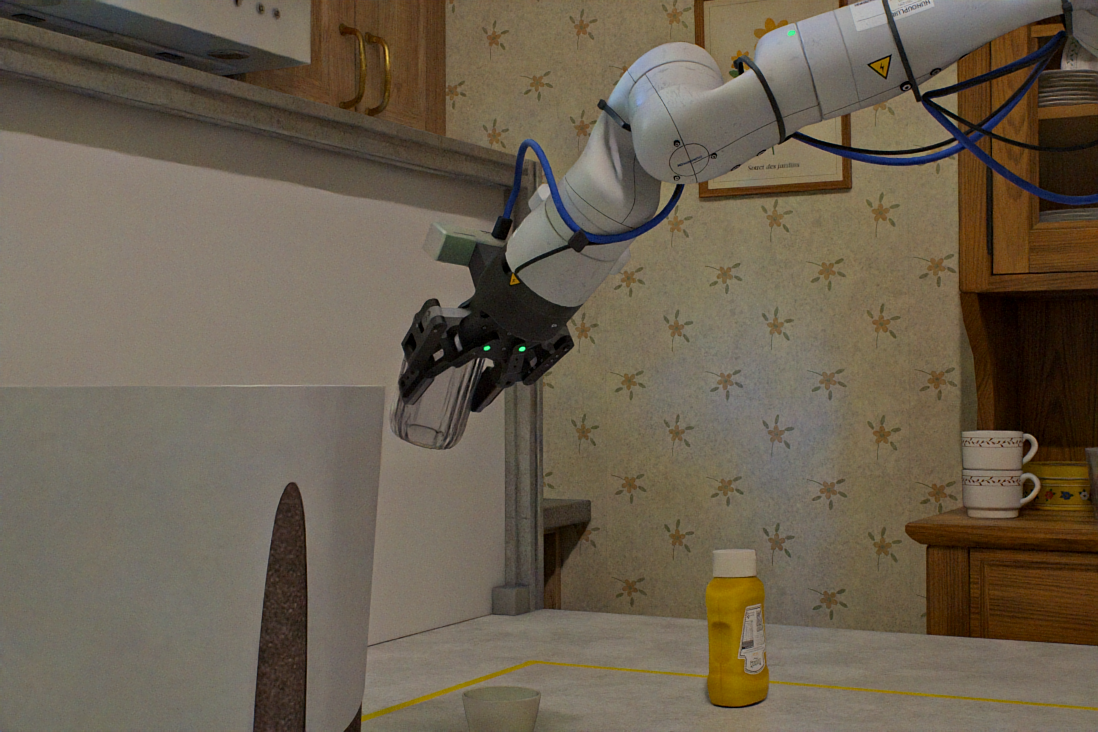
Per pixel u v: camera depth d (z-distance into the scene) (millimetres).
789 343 2567
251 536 1012
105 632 1016
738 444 2607
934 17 1026
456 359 1222
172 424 1005
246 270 1663
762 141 1071
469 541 2070
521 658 1771
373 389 1170
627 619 2066
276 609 1021
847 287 2522
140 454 1008
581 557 2741
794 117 1061
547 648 1838
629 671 1686
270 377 1698
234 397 1004
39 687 1022
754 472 2593
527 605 2131
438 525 2002
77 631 1018
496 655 1791
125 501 1010
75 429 1010
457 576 2042
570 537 2751
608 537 2717
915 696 1542
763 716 1452
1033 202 2086
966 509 2214
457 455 2045
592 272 1153
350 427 1095
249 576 1014
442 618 2008
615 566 2710
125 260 1500
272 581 1019
